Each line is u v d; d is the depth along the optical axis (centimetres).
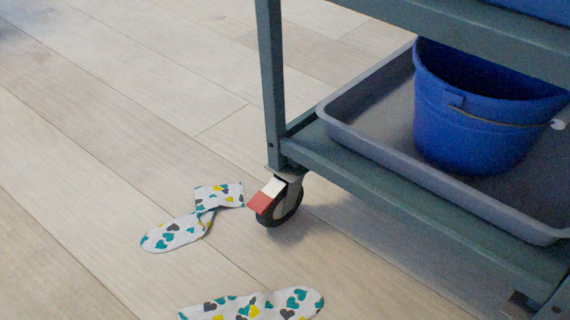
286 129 75.4
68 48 130.8
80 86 118.8
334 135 73.5
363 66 121.5
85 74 122.2
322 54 125.6
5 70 124.4
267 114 70.7
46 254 84.9
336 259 82.6
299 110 110.2
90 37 134.4
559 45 38.4
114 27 137.8
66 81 120.4
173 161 100.0
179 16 141.1
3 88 119.1
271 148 76.0
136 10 144.3
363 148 70.6
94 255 84.5
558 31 41.9
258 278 80.4
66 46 131.5
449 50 70.1
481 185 67.4
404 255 82.8
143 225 88.7
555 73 39.1
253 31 134.4
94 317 76.4
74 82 120.0
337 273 80.7
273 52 61.5
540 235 58.1
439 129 63.8
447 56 70.7
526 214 63.7
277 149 75.3
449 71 72.6
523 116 56.9
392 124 76.7
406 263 81.7
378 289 78.5
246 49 128.2
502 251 60.3
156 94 115.7
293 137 75.8
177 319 75.6
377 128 76.1
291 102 112.3
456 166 67.3
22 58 128.0
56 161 100.9
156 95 115.5
